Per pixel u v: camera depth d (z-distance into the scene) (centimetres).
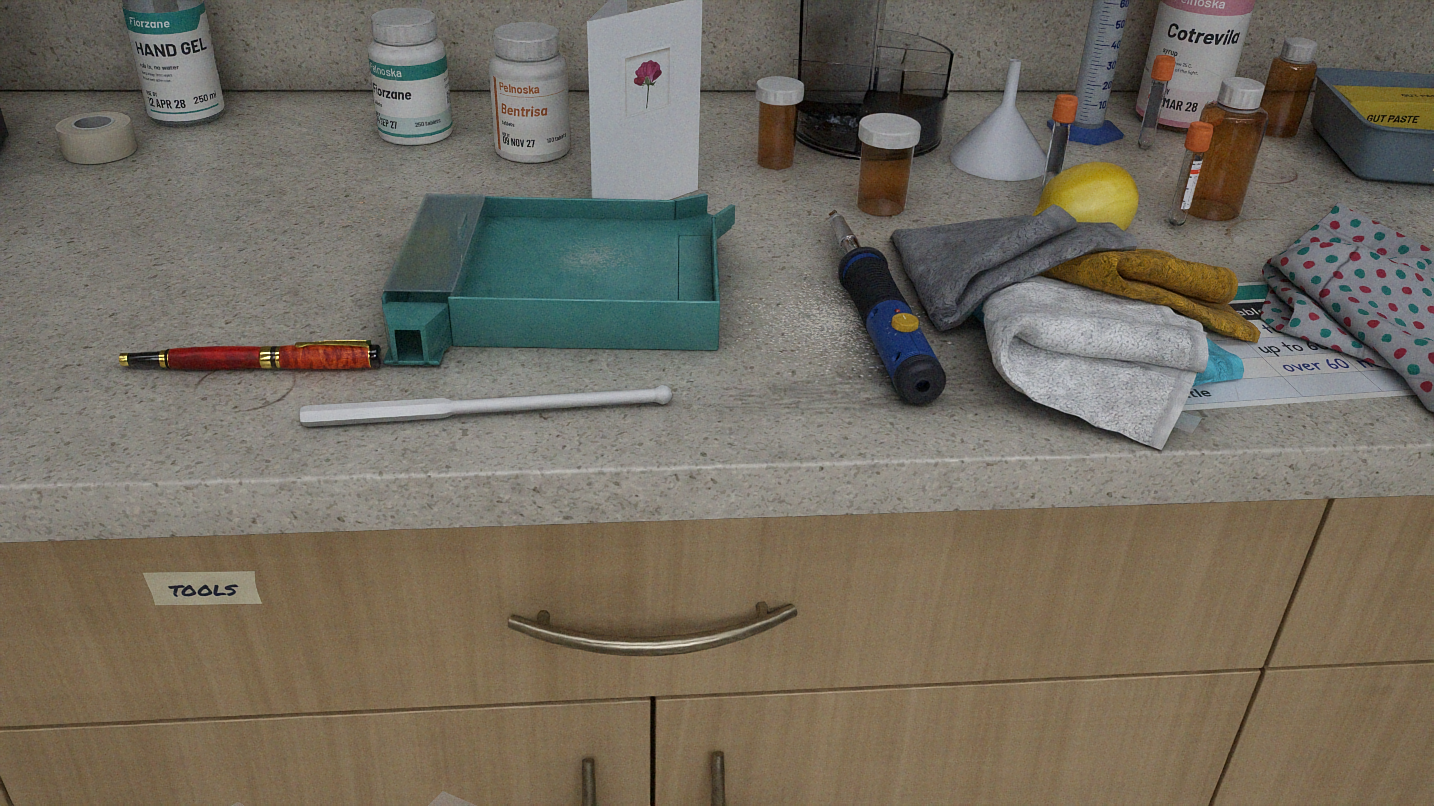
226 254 82.2
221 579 66.2
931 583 71.4
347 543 65.7
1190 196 89.2
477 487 62.8
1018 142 97.7
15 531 61.7
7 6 103.6
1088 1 112.1
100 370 69.4
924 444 65.8
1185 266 74.4
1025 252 75.6
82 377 68.7
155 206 88.3
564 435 65.4
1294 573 73.7
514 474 62.6
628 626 71.0
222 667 69.8
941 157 101.4
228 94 108.8
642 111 86.5
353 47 108.2
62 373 69.0
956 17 111.8
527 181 94.4
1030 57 114.5
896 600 71.9
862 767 80.0
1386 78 109.0
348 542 65.7
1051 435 66.9
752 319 76.9
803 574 70.0
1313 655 78.0
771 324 76.5
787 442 65.5
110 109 104.7
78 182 91.5
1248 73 117.5
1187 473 66.8
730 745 77.6
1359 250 77.8
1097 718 79.4
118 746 72.6
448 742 75.0
